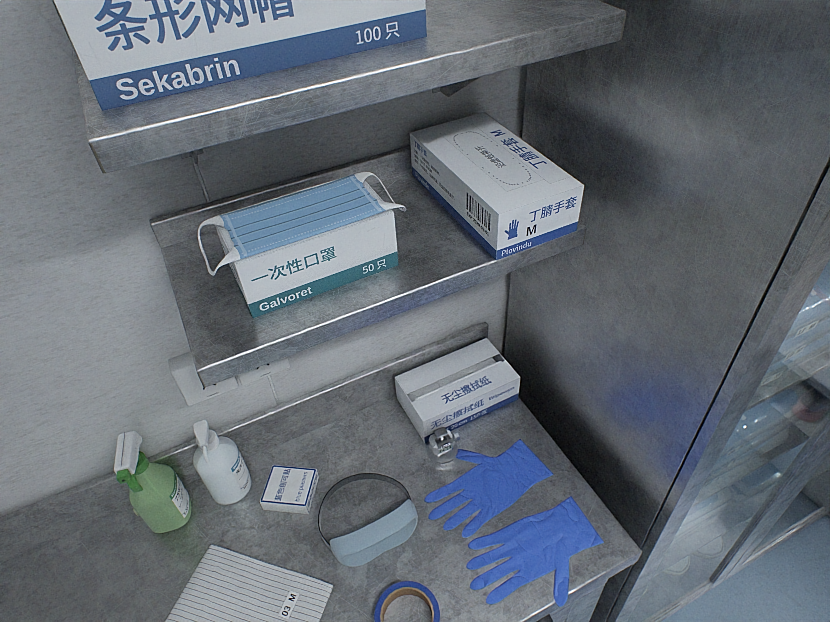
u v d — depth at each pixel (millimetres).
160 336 898
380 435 1154
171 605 939
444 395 1130
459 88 801
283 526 1026
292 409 1101
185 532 1027
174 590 955
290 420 1118
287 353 677
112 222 758
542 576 944
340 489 1073
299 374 1088
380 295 705
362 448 1134
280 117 503
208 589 945
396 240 783
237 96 490
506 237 725
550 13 604
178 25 470
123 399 940
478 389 1136
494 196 723
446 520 1020
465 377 1158
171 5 459
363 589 943
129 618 927
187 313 698
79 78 536
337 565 973
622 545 974
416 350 1177
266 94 491
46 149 672
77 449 959
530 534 994
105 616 931
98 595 955
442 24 595
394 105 839
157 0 453
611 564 953
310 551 992
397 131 867
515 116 950
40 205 706
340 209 697
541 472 1077
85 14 438
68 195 714
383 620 906
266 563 970
